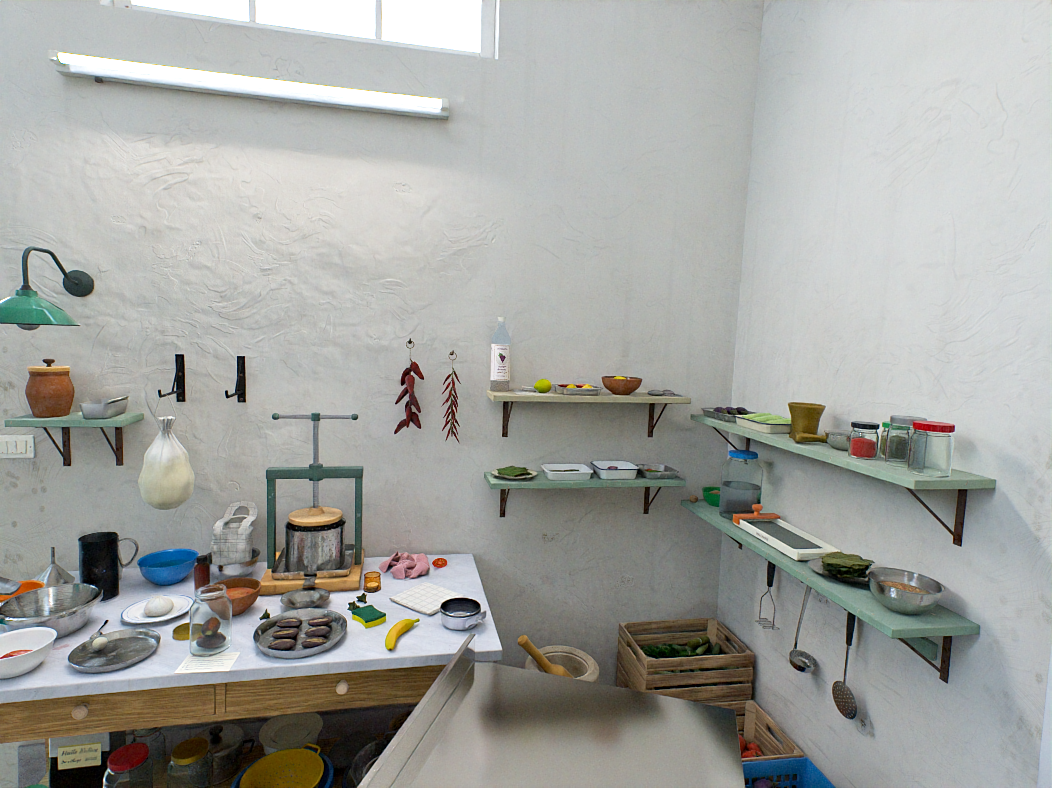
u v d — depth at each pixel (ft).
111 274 6.991
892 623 4.935
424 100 7.145
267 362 7.402
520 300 7.893
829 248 6.723
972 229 5.094
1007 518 4.779
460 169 7.570
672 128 8.014
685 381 8.453
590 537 8.450
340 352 7.546
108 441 6.929
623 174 7.961
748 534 6.995
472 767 4.258
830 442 5.899
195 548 7.492
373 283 7.527
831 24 6.795
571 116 7.752
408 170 7.457
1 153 6.679
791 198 7.385
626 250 8.083
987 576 4.934
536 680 5.320
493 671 5.434
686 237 8.219
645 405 8.382
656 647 8.070
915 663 5.593
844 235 6.506
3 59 6.594
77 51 6.703
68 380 6.747
